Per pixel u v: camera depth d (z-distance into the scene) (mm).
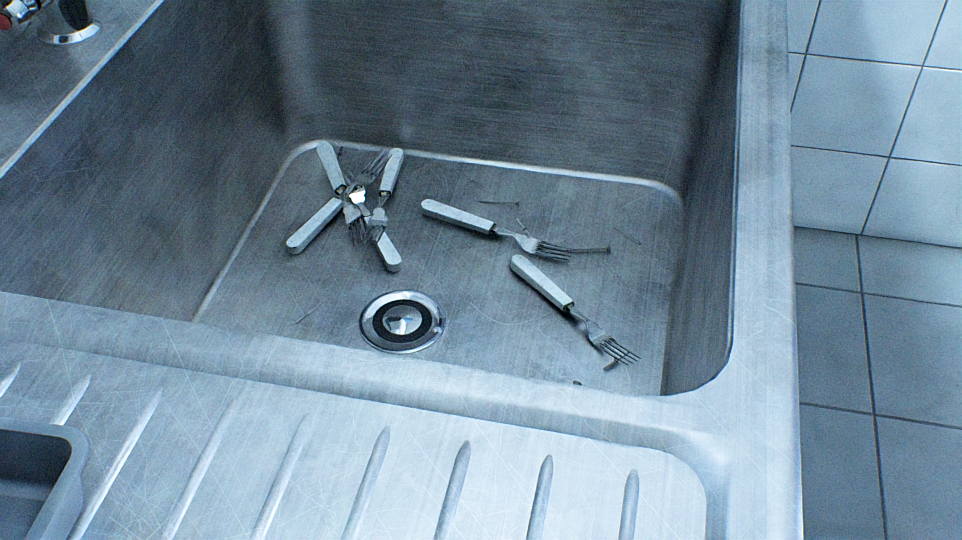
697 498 492
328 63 1133
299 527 481
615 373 934
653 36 1022
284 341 563
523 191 1136
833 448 1587
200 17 934
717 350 601
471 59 1088
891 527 1480
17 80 766
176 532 480
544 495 491
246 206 1086
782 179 665
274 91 1124
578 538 476
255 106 1079
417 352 956
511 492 495
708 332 664
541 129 1130
